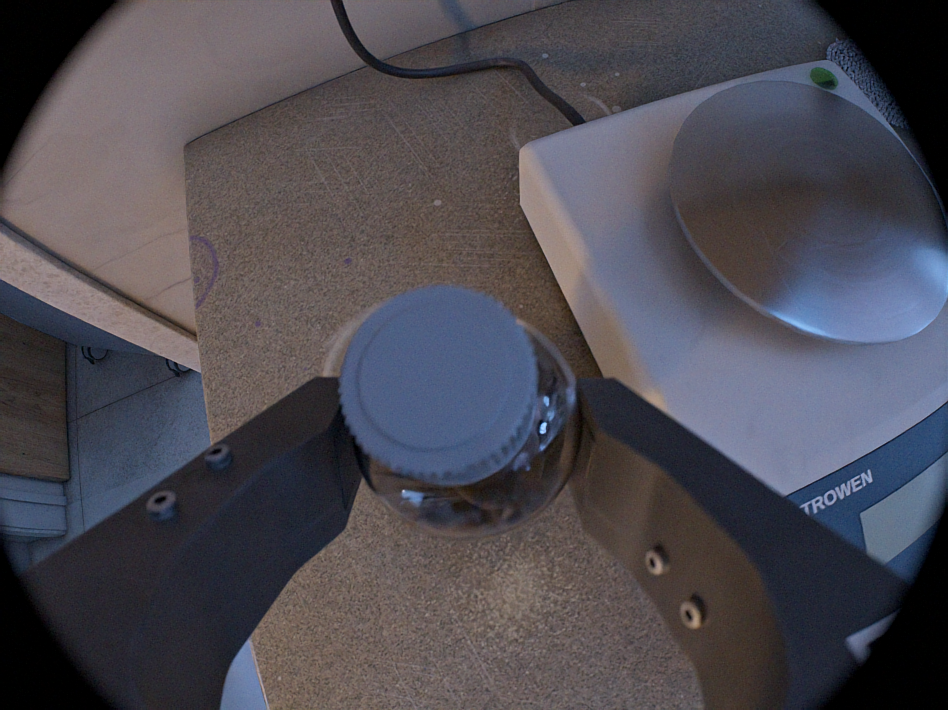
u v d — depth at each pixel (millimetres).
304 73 297
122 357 1330
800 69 190
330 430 79
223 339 246
